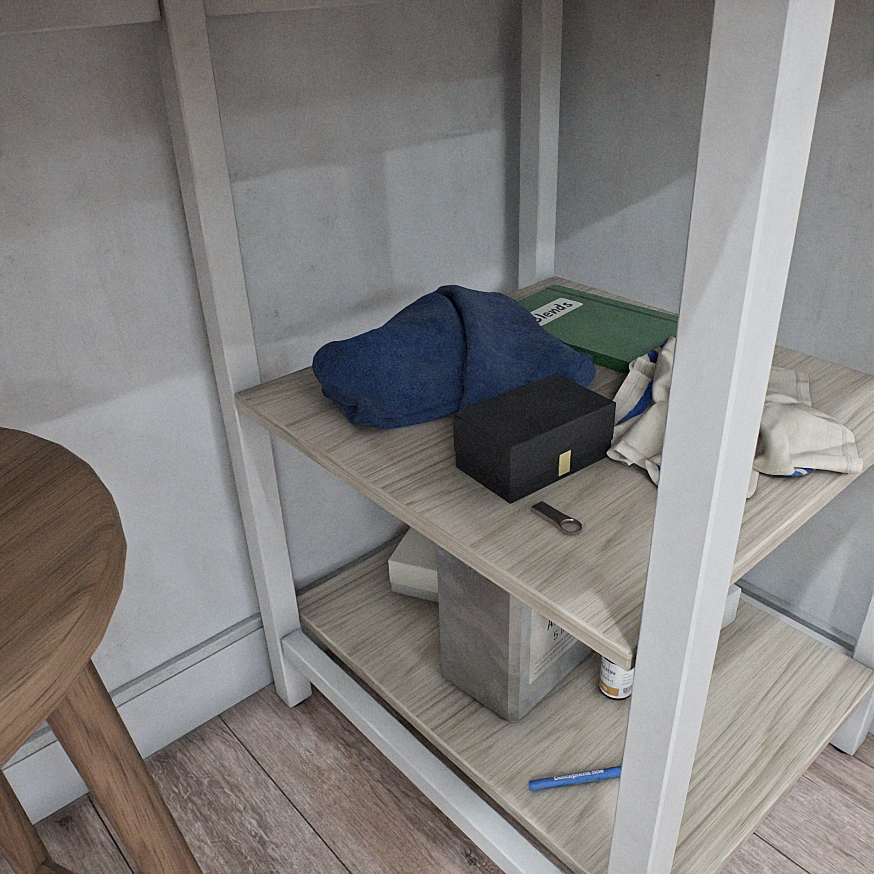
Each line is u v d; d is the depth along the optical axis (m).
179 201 0.787
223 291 0.771
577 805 0.760
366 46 0.861
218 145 0.715
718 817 0.743
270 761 0.990
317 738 1.018
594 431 0.664
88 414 0.803
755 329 0.365
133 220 0.764
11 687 0.288
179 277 0.816
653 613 0.467
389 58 0.885
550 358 0.806
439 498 0.647
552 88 0.962
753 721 0.836
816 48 0.314
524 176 1.021
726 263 0.352
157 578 0.930
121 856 0.884
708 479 0.402
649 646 0.480
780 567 1.025
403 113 0.924
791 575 1.016
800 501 0.627
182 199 0.788
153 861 0.475
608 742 0.821
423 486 0.662
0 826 0.596
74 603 0.326
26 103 0.667
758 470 0.660
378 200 0.946
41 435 0.779
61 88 0.680
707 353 0.376
